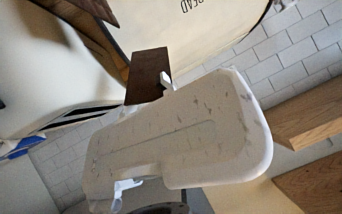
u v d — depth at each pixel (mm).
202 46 281
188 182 54
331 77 455
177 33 232
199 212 340
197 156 62
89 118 306
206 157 58
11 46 135
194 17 221
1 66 134
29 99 139
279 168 503
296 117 346
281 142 316
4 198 492
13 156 226
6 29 135
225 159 51
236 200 532
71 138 583
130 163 95
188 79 507
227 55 484
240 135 54
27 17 150
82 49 219
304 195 400
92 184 107
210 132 69
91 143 141
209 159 56
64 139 587
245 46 476
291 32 456
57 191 613
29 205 542
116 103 295
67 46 185
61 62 163
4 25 135
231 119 61
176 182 56
